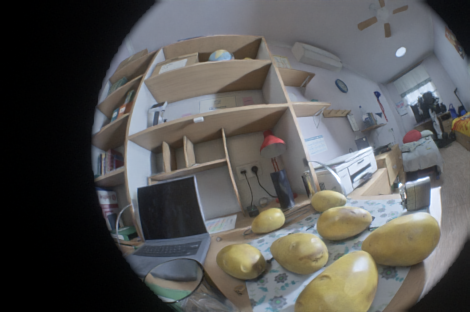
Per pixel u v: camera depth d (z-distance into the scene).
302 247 0.115
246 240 0.256
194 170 0.485
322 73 1.436
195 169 0.473
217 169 0.612
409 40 0.940
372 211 0.213
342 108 1.359
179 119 0.339
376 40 1.225
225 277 0.105
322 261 0.102
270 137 0.569
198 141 0.573
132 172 0.191
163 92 0.416
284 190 0.481
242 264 0.104
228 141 0.683
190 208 0.279
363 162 0.606
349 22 0.934
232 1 0.444
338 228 0.157
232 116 0.491
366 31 1.060
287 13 0.788
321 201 0.308
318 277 0.061
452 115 0.970
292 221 0.331
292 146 0.636
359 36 1.195
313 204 0.323
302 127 0.996
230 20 0.673
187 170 0.434
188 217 0.259
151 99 0.362
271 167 0.759
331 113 1.199
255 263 0.113
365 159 0.623
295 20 0.910
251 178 0.686
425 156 0.899
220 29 0.730
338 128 1.203
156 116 0.354
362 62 1.912
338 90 1.465
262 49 0.734
